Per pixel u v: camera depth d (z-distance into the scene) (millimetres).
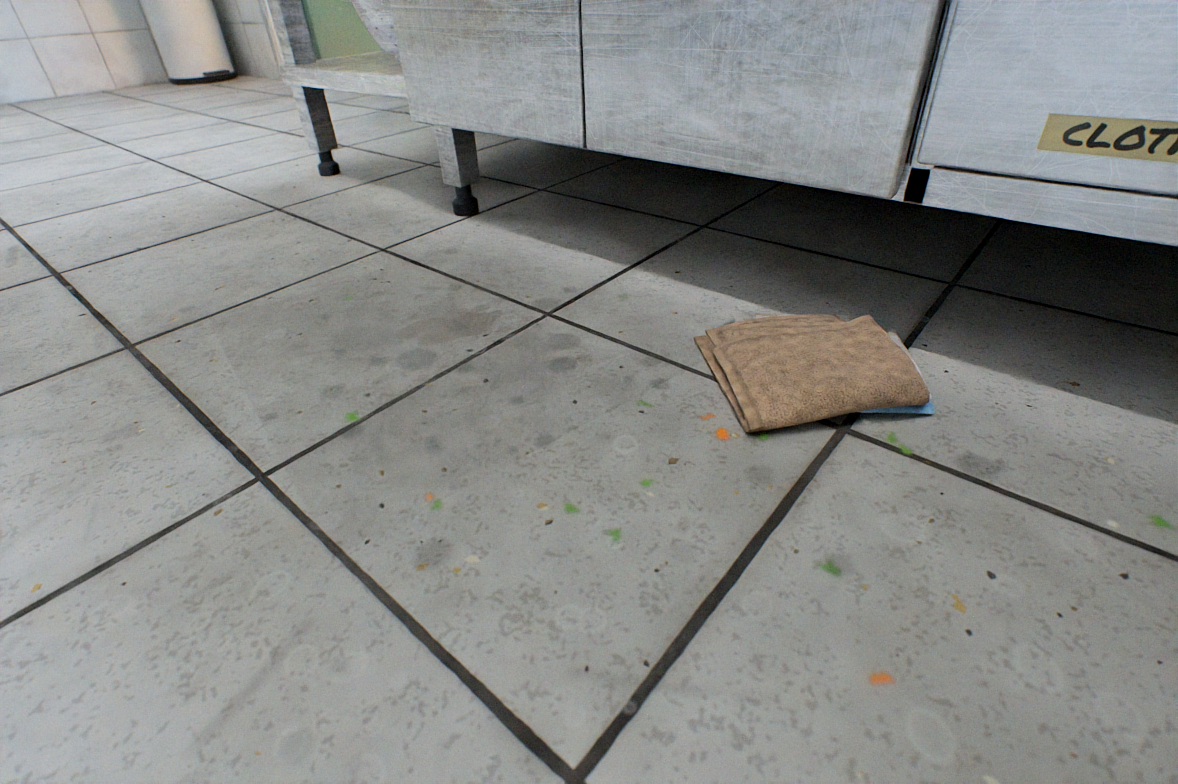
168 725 284
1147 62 336
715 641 307
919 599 321
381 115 1605
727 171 535
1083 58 352
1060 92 365
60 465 448
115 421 492
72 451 462
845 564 342
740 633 310
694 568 345
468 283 684
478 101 704
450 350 562
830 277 653
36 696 299
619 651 305
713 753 263
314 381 529
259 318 636
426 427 467
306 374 539
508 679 295
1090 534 352
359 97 1892
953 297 602
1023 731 265
